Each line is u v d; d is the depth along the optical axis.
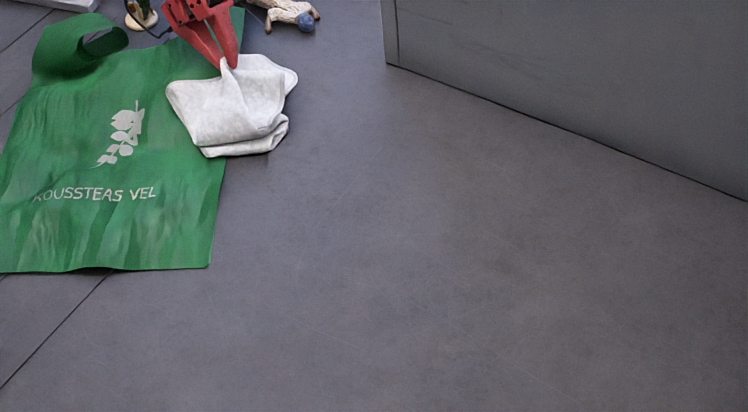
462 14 0.954
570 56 0.911
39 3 1.188
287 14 1.107
